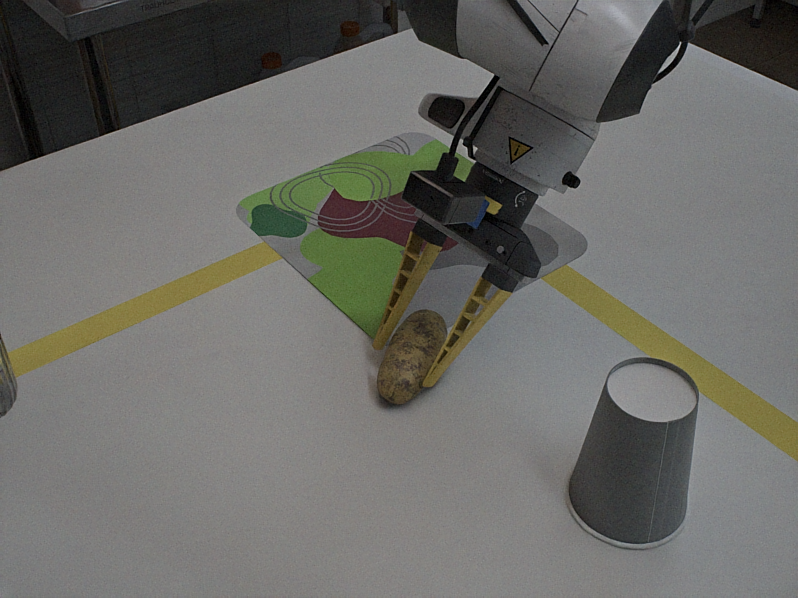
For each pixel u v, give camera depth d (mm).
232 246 933
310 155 1056
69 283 892
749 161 1038
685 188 1000
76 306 867
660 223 954
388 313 788
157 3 1368
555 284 884
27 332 842
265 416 764
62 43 1944
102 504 700
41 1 1348
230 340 831
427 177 681
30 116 1905
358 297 871
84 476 719
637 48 594
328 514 691
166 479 717
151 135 1092
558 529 679
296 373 800
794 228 945
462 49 637
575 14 596
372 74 1197
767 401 770
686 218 960
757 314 850
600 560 659
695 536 673
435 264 906
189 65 2150
